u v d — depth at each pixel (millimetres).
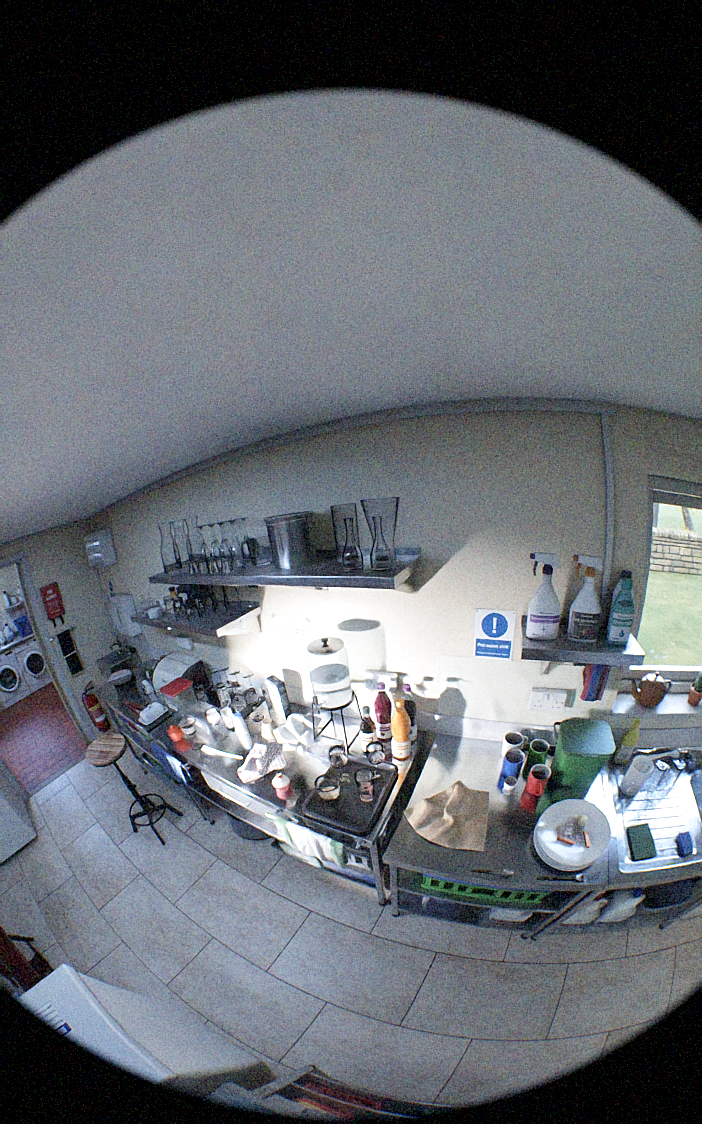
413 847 816
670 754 778
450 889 861
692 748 753
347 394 768
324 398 783
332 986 720
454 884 830
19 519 1084
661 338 214
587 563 763
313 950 931
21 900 595
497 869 670
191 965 730
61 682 2113
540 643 870
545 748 1035
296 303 302
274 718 1564
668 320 159
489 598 1061
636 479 687
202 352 385
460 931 949
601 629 876
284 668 1635
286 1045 350
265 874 1404
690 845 400
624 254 90
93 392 366
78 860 1174
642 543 742
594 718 992
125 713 1608
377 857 954
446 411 888
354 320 369
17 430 326
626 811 690
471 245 171
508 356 480
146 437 756
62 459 622
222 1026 398
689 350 196
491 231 140
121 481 1277
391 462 1048
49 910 670
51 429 413
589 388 565
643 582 885
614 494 744
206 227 119
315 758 1274
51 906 709
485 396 790
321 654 1209
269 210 117
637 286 131
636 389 468
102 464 858
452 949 856
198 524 1574
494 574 1026
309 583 1000
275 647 1610
